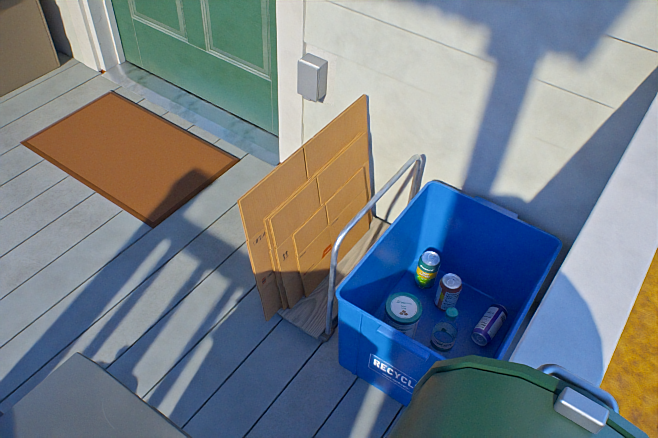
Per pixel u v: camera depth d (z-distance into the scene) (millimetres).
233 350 1640
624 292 670
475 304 1775
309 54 1756
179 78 2433
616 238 728
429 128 1649
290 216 1541
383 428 1502
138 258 1851
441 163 1704
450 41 1444
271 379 1584
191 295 1761
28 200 2005
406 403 1526
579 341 623
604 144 1367
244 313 1725
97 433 819
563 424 303
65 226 1930
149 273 1812
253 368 1604
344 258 1845
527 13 1297
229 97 2307
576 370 599
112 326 1677
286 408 1529
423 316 1738
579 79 1309
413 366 1378
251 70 2137
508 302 1766
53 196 2022
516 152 1527
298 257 1625
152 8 2265
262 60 2069
